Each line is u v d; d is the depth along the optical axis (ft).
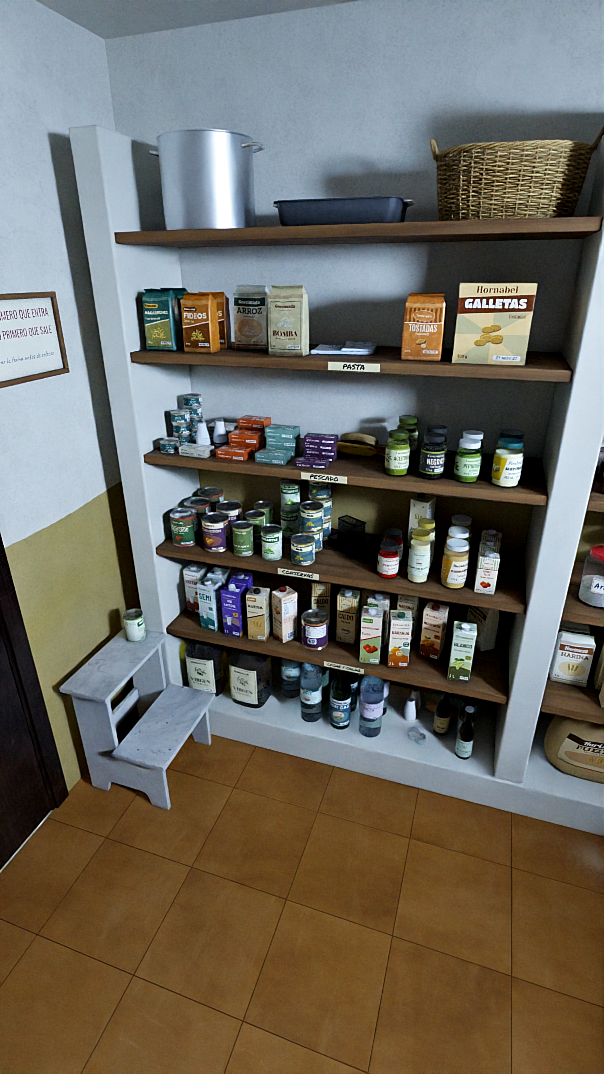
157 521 6.864
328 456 6.076
